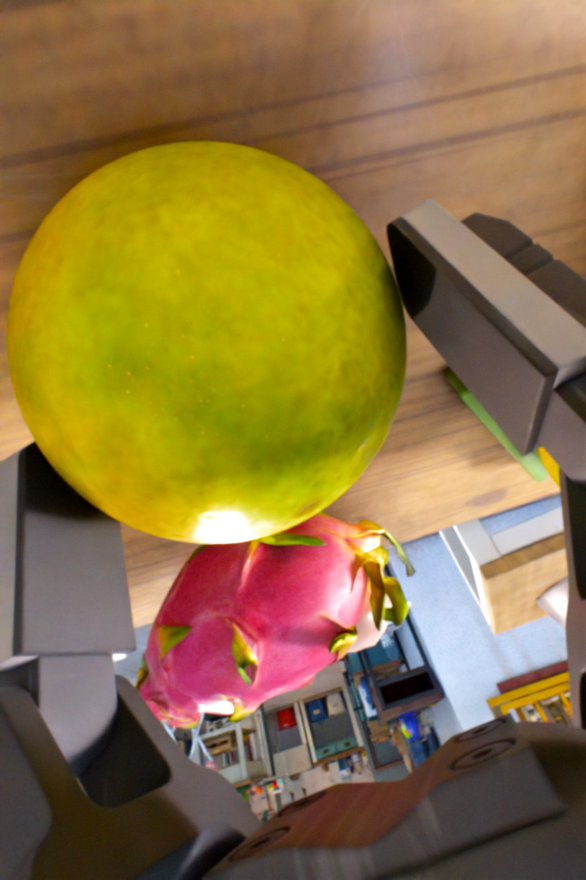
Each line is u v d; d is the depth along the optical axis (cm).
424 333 7.6
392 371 6.3
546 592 51.4
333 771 667.8
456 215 10.9
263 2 7.0
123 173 5.3
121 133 7.9
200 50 7.3
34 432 6.0
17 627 5.5
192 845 5.0
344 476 6.6
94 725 5.9
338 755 630.4
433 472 21.6
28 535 6.3
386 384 6.2
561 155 10.4
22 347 5.4
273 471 5.5
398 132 9.1
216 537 6.6
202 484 5.4
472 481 23.6
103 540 7.8
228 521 6.0
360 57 7.9
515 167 10.4
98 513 8.0
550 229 12.0
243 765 363.2
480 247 5.4
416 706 213.1
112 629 6.9
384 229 10.7
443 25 7.9
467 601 236.3
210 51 7.3
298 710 678.5
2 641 5.5
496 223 5.9
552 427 5.1
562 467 5.5
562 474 5.7
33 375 5.3
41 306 5.1
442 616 233.8
